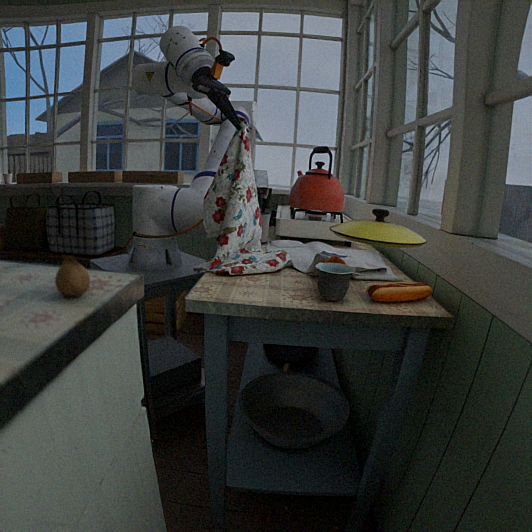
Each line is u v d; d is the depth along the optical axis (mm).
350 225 634
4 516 161
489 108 550
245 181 739
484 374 462
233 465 840
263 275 734
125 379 348
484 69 530
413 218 867
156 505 444
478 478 420
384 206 1238
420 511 572
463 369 528
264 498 952
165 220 1092
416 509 589
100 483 278
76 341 229
